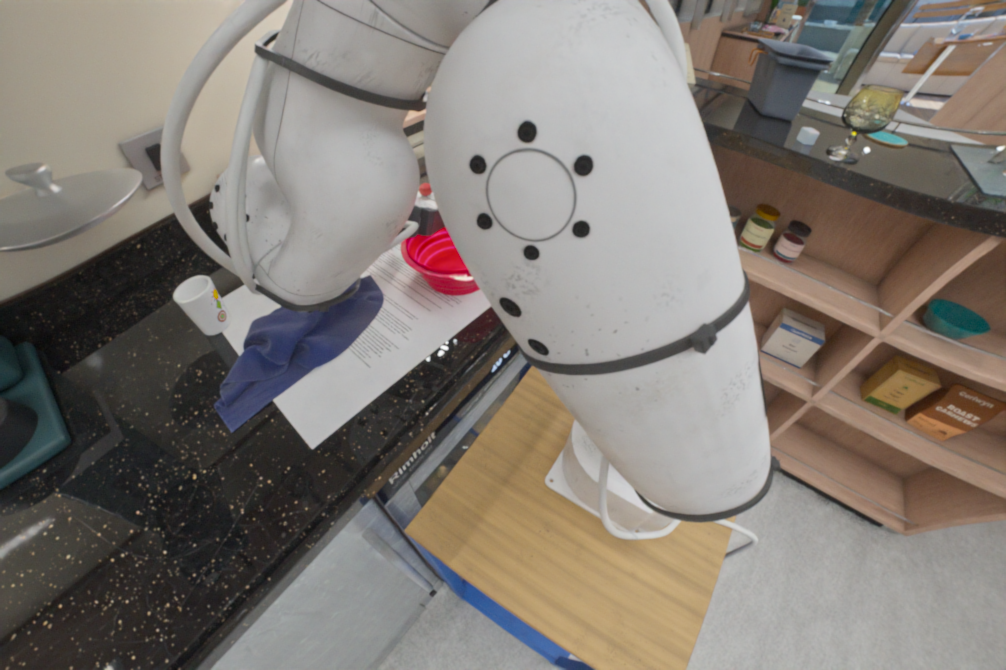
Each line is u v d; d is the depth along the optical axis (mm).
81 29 363
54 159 388
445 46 162
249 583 271
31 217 299
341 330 444
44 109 367
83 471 323
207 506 309
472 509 433
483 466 467
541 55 72
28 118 361
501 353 453
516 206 87
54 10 347
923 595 955
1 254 387
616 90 72
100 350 430
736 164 916
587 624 352
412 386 397
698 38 2410
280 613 340
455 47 85
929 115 4483
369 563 471
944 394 810
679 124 77
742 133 695
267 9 96
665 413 126
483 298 482
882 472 1121
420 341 436
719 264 93
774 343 1024
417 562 651
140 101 429
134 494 312
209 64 102
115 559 273
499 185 86
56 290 434
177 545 285
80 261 452
